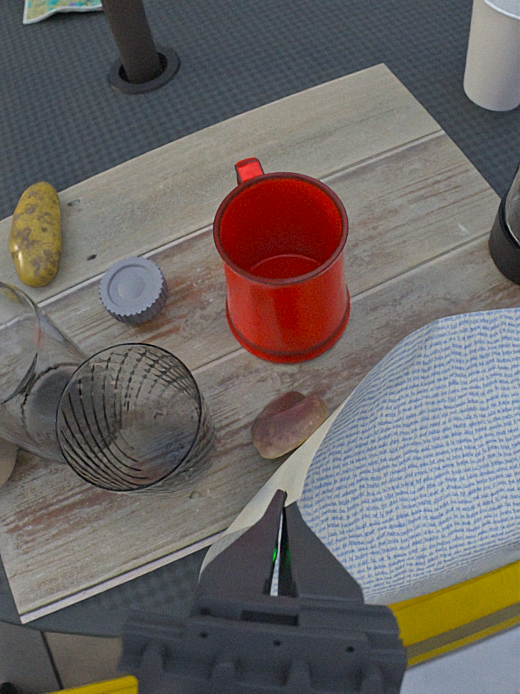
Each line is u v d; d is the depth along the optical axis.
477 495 0.343
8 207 0.474
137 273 0.396
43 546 0.351
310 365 0.389
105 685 0.755
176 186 0.461
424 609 0.755
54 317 0.421
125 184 0.467
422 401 0.342
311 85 0.502
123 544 0.349
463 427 0.354
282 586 0.189
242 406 0.381
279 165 0.461
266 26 0.544
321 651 0.134
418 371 0.335
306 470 0.212
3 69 0.558
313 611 0.146
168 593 0.337
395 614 0.756
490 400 0.360
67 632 0.332
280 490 0.226
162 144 0.486
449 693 0.347
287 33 0.537
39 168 0.489
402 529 0.334
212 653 0.136
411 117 0.474
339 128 0.474
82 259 0.440
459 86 0.490
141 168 0.473
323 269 0.294
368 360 0.387
